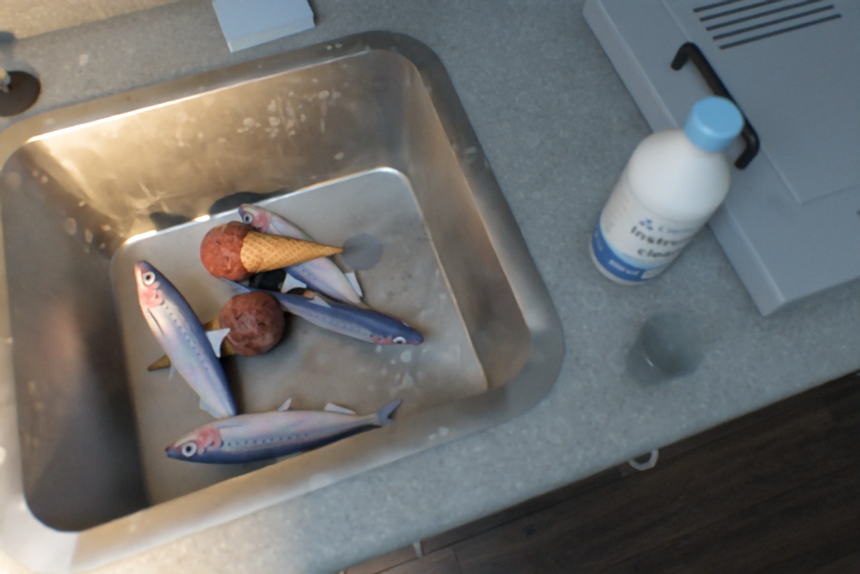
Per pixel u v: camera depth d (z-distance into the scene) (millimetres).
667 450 1367
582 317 529
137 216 731
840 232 523
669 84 584
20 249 562
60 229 651
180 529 450
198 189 728
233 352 677
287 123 687
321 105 682
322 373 700
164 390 687
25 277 555
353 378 698
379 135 757
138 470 645
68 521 483
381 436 481
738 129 377
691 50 558
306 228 774
